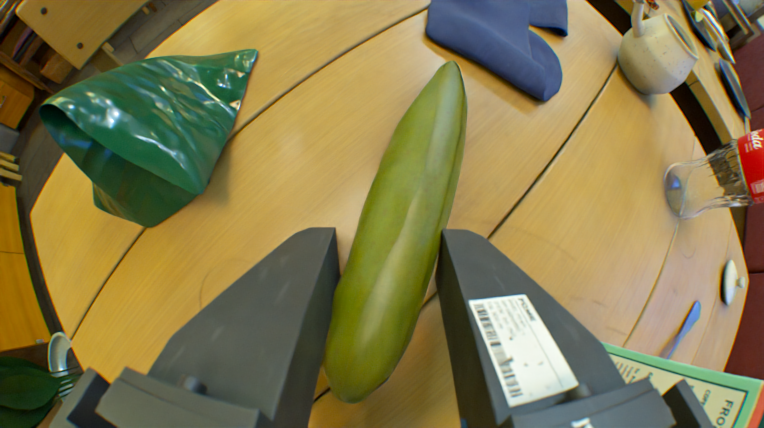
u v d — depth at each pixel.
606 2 0.273
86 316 0.104
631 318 0.128
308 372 0.059
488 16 0.155
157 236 0.119
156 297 0.113
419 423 0.112
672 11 0.244
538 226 0.134
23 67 0.495
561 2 0.161
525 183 0.138
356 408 0.112
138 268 0.115
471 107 0.144
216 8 0.150
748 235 0.343
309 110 0.137
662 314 0.130
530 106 0.148
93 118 0.063
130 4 0.190
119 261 0.116
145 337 0.108
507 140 0.142
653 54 0.123
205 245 0.121
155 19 0.953
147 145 0.082
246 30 0.146
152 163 0.084
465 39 0.140
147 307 0.112
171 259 0.118
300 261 0.079
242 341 0.051
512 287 0.068
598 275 0.132
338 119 0.137
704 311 0.134
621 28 0.287
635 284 0.133
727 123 0.196
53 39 0.124
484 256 0.082
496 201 0.135
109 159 0.079
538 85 0.135
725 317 0.135
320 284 0.076
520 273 0.073
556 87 0.151
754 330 0.205
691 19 0.235
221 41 0.143
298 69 0.141
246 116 0.134
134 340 0.107
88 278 0.109
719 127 0.209
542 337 0.051
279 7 0.151
